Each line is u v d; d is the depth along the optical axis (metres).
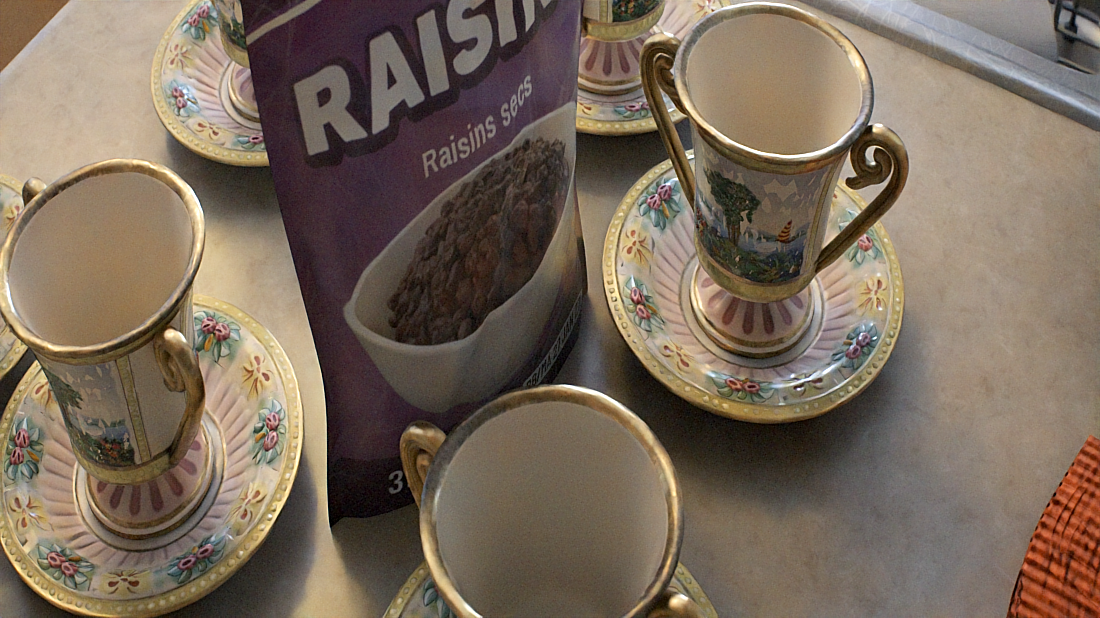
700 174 0.459
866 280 0.493
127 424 0.408
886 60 0.596
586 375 0.489
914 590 0.435
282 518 0.452
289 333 0.501
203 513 0.445
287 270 0.520
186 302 0.401
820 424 0.476
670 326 0.486
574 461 0.374
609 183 0.548
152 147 0.562
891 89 0.584
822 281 0.506
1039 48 0.776
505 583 0.390
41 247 0.415
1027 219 0.537
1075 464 0.451
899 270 0.494
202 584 0.414
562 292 0.469
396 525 0.451
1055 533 0.435
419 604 0.411
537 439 0.372
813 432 0.474
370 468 0.440
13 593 0.432
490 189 0.413
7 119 0.575
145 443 0.415
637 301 0.483
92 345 0.379
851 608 0.431
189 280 0.393
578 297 0.491
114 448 0.412
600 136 0.565
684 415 0.479
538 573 0.394
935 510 0.453
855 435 0.473
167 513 0.440
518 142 0.416
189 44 0.576
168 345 0.381
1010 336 0.500
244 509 0.431
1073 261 0.523
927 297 0.512
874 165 0.444
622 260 0.496
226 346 0.473
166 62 0.566
